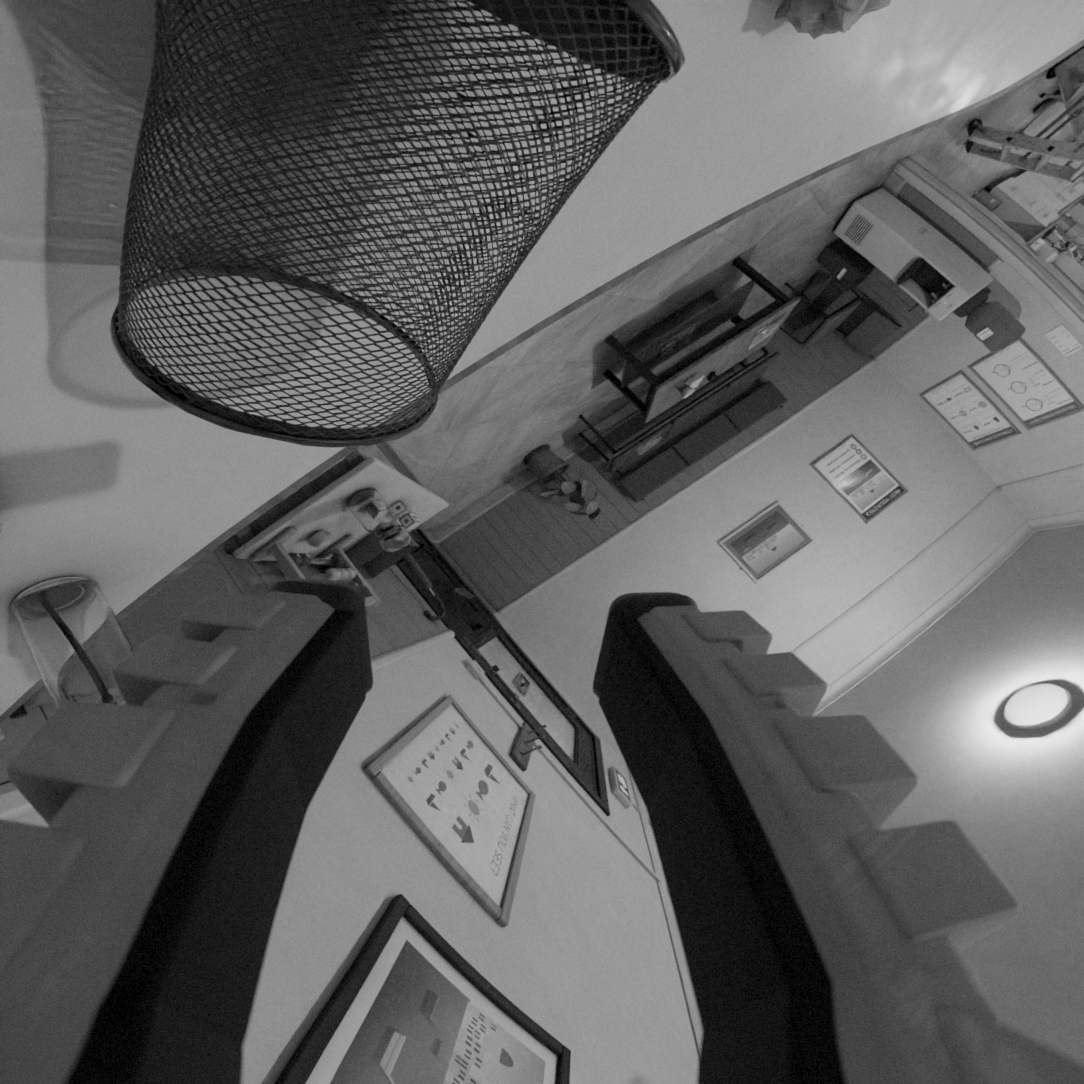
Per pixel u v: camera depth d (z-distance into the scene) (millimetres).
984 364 2747
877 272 2952
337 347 168
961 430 3307
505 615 3527
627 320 2280
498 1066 537
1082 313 1932
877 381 3555
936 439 3439
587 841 1622
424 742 1248
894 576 3301
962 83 208
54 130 59
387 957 605
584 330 2117
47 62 52
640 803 2630
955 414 3257
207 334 70
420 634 1860
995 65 208
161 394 81
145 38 56
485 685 2040
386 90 92
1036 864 1148
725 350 2292
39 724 464
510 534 3613
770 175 220
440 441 2298
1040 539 3014
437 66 85
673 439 3618
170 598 674
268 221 107
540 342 1985
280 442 198
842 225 2567
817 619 3321
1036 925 979
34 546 151
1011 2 165
